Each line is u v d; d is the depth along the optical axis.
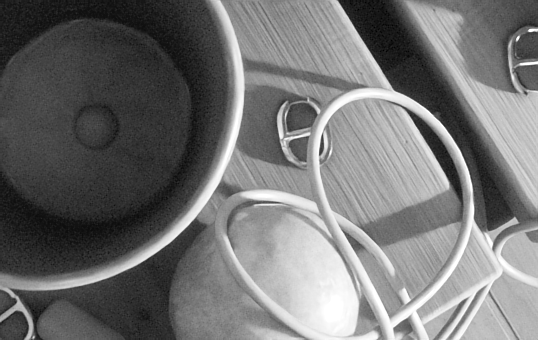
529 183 0.439
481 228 0.464
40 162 0.432
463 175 0.440
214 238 0.400
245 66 0.441
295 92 0.441
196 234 0.439
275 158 0.440
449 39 0.442
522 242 1.217
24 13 0.417
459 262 0.438
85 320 0.423
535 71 0.441
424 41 0.442
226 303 0.387
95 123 0.430
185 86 0.433
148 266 0.438
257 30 0.442
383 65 0.760
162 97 0.433
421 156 0.440
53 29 0.434
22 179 0.433
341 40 0.442
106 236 0.407
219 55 0.351
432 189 0.439
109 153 0.432
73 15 0.432
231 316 0.387
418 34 0.443
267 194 0.423
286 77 0.441
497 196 0.471
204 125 0.403
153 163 0.432
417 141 0.440
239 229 0.397
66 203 0.432
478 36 0.441
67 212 0.432
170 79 0.434
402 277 0.438
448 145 0.442
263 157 0.440
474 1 0.442
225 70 0.347
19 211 0.423
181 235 0.439
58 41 0.434
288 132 0.437
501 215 0.471
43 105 0.433
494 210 0.471
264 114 0.441
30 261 0.362
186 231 0.439
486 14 0.442
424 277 0.438
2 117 0.434
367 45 0.605
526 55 0.441
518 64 0.438
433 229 0.438
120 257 0.343
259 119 0.441
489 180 0.471
